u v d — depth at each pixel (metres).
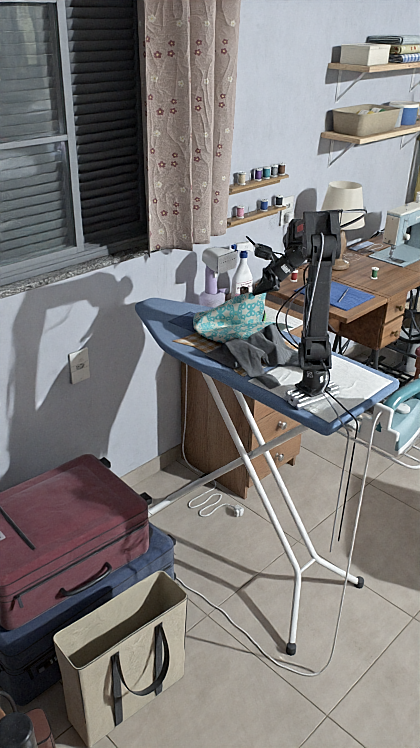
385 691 1.952
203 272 2.578
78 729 1.797
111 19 2.015
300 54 2.515
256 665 2.018
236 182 2.523
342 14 2.604
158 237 2.223
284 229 2.854
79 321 2.218
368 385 1.822
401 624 2.162
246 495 2.679
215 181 2.276
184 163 2.079
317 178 2.890
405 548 2.462
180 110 2.004
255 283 2.848
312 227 1.600
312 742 1.813
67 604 1.896
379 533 2.528
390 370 3.453
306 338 1.658
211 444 2.710
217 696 1.926
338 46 2.660
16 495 1.980
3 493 1.993
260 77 2.406
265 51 2.376
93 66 2.035
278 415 2.589
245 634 2.115
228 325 2.064
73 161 2.006
